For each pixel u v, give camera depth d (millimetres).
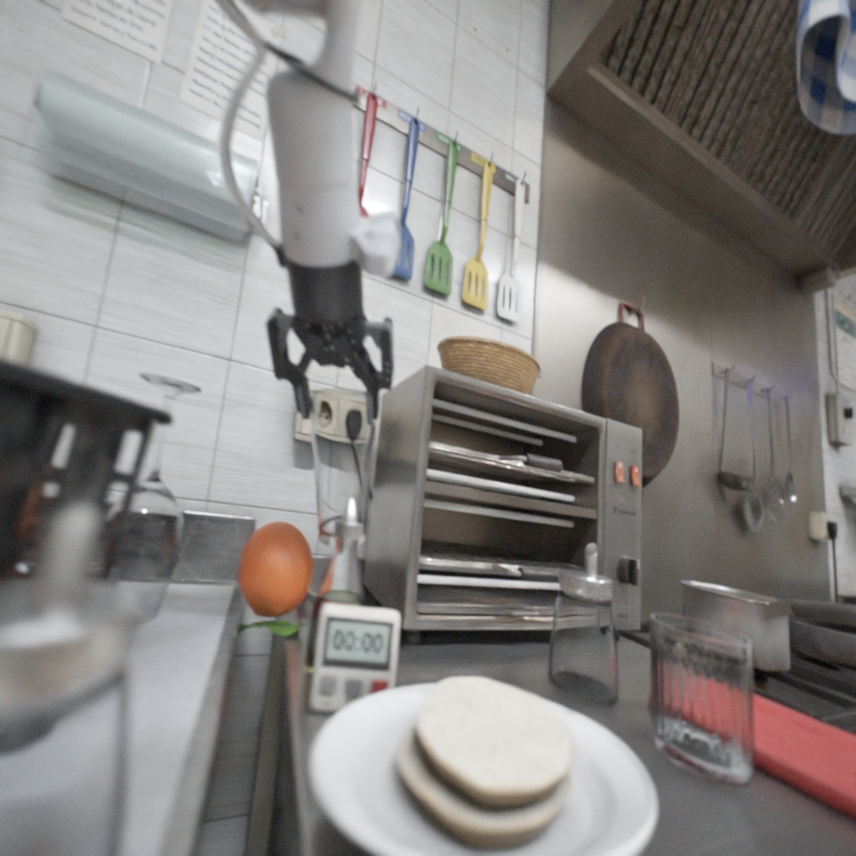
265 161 746
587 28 947
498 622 536
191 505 645
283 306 737
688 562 1175
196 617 472
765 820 276
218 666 374
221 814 626
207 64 715
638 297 1184
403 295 847
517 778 205
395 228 352
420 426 514
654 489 1138
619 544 644
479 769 207
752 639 620
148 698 301
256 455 694
